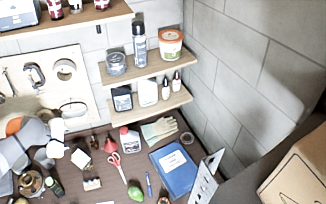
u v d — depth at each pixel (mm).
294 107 425
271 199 183
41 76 805
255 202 206
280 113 474
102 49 936
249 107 612
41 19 682
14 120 625
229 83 722
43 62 826
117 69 825
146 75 829
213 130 875
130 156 928
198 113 1023
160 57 955
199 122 1022
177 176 781
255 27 561
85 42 893
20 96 831
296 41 420
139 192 684
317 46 362
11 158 480
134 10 933
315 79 366
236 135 691
